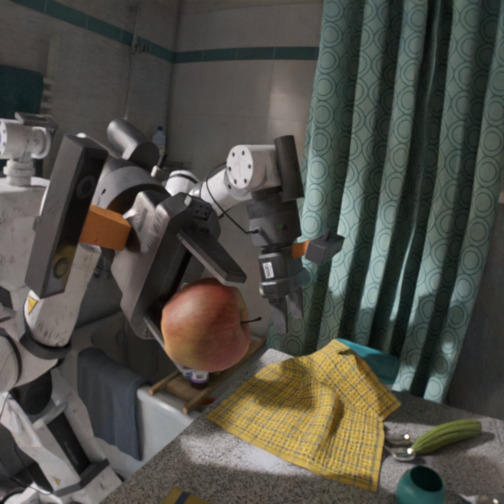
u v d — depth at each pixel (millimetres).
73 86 1278
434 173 773
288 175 558
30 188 604
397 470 502
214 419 590
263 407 632
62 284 285
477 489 458
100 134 1461
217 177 668
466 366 1125
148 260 275
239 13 1559
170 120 1824
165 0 1609
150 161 379
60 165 244
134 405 1183
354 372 646
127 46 1471
